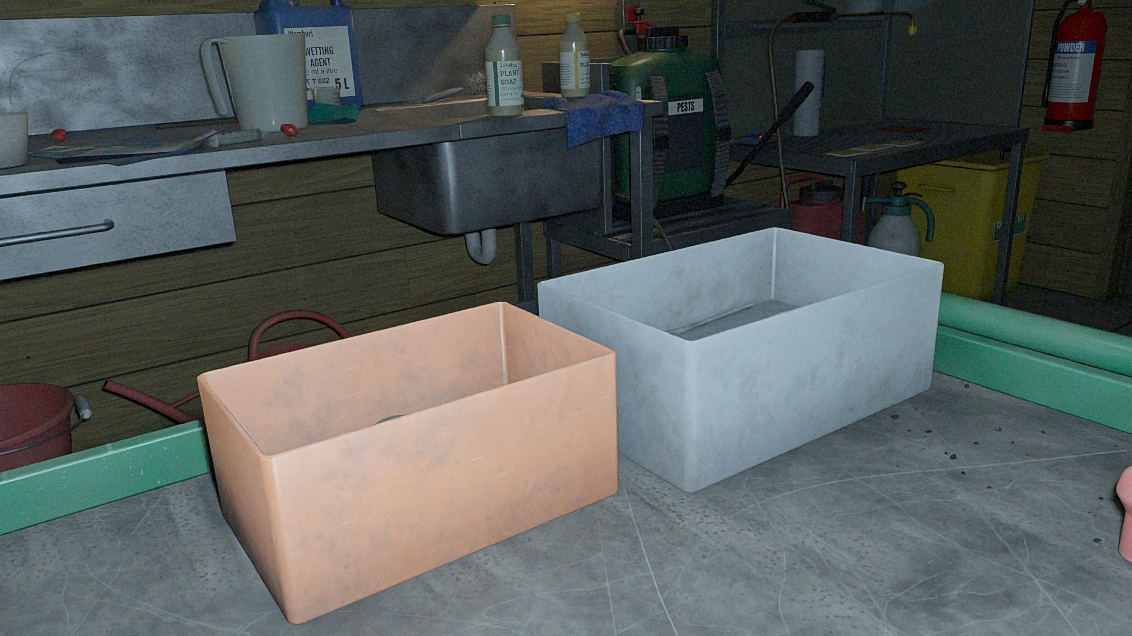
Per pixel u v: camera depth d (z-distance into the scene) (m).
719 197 2.501
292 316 1.804
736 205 2.555
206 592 0.359
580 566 0.365
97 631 0.338
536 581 0.357
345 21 1.873
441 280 2.342
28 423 1.649
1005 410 0.488
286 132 1.471
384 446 0.338
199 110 1.876
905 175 3.251
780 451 0.448
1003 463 0.432
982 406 0.494
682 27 2.605
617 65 2.271
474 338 0.472
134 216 1.331
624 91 2.254
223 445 0.370
